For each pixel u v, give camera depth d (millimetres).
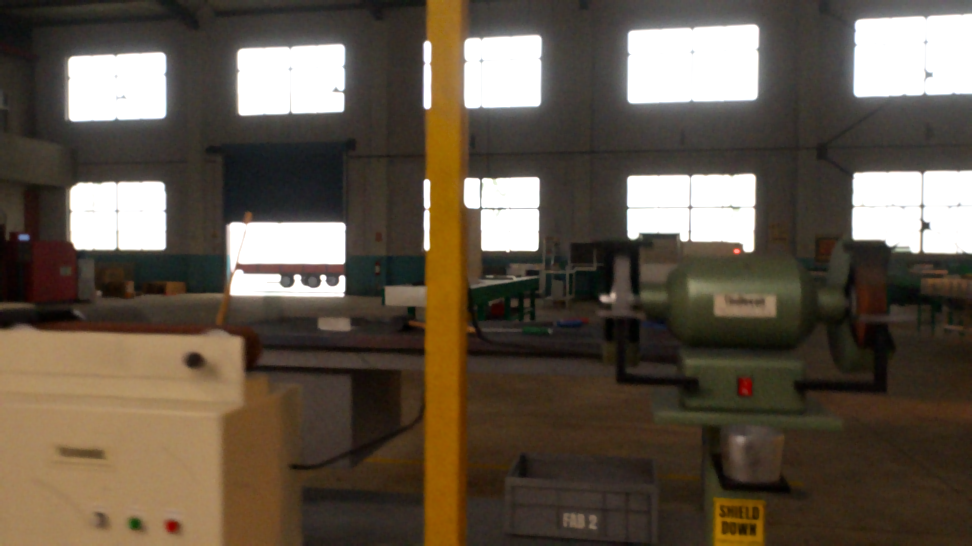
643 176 21784
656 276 14629
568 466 2875
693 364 1305
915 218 20218
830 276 1429
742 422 1264
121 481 1500
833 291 1331
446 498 1754
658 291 1383
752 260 1344
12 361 1652
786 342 1319
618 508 2506
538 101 22275
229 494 1490
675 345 2285
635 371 2352
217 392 1565
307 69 23562
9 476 1547
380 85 22740
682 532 2622
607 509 2505
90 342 1616
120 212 24864
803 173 20640
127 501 1499
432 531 1762
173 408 1504
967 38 20163
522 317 12134
